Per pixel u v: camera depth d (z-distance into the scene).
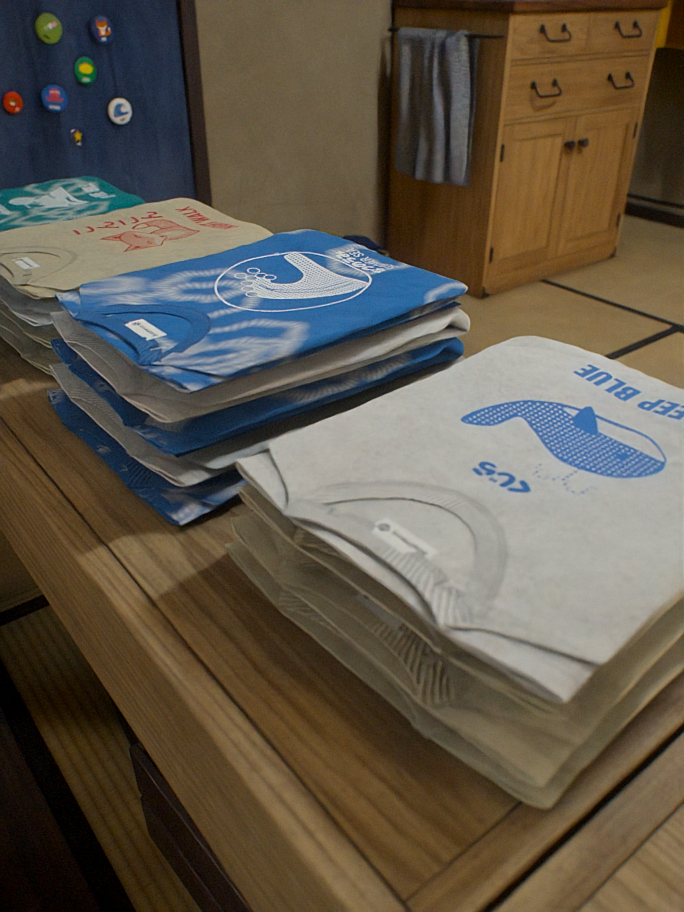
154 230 0.868
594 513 0.409
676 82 2.827
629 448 0.462
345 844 0.333
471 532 0.403
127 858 0.837
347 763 0.368
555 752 0.336
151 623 0.448
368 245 2.177
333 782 0.360
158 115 1.893
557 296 2.327
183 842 0.721
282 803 0.350
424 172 2.226
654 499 0.415
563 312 2.215
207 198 2.093
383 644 0.399
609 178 2.454
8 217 0.999
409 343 0.606
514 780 0.350
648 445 0.468
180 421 0.514
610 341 2.038
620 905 0.312
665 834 0.338
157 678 0.428
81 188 1.119
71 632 0.605
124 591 0.471
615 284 2.420
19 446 0.617
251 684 0.410
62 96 1.719
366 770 0.365
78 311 0.605
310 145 2.230
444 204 2.291
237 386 0.532
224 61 1.963
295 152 2.208
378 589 0.402
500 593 0.358
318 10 2.064
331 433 0.475
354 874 0.322
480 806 0.349
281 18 2.009
